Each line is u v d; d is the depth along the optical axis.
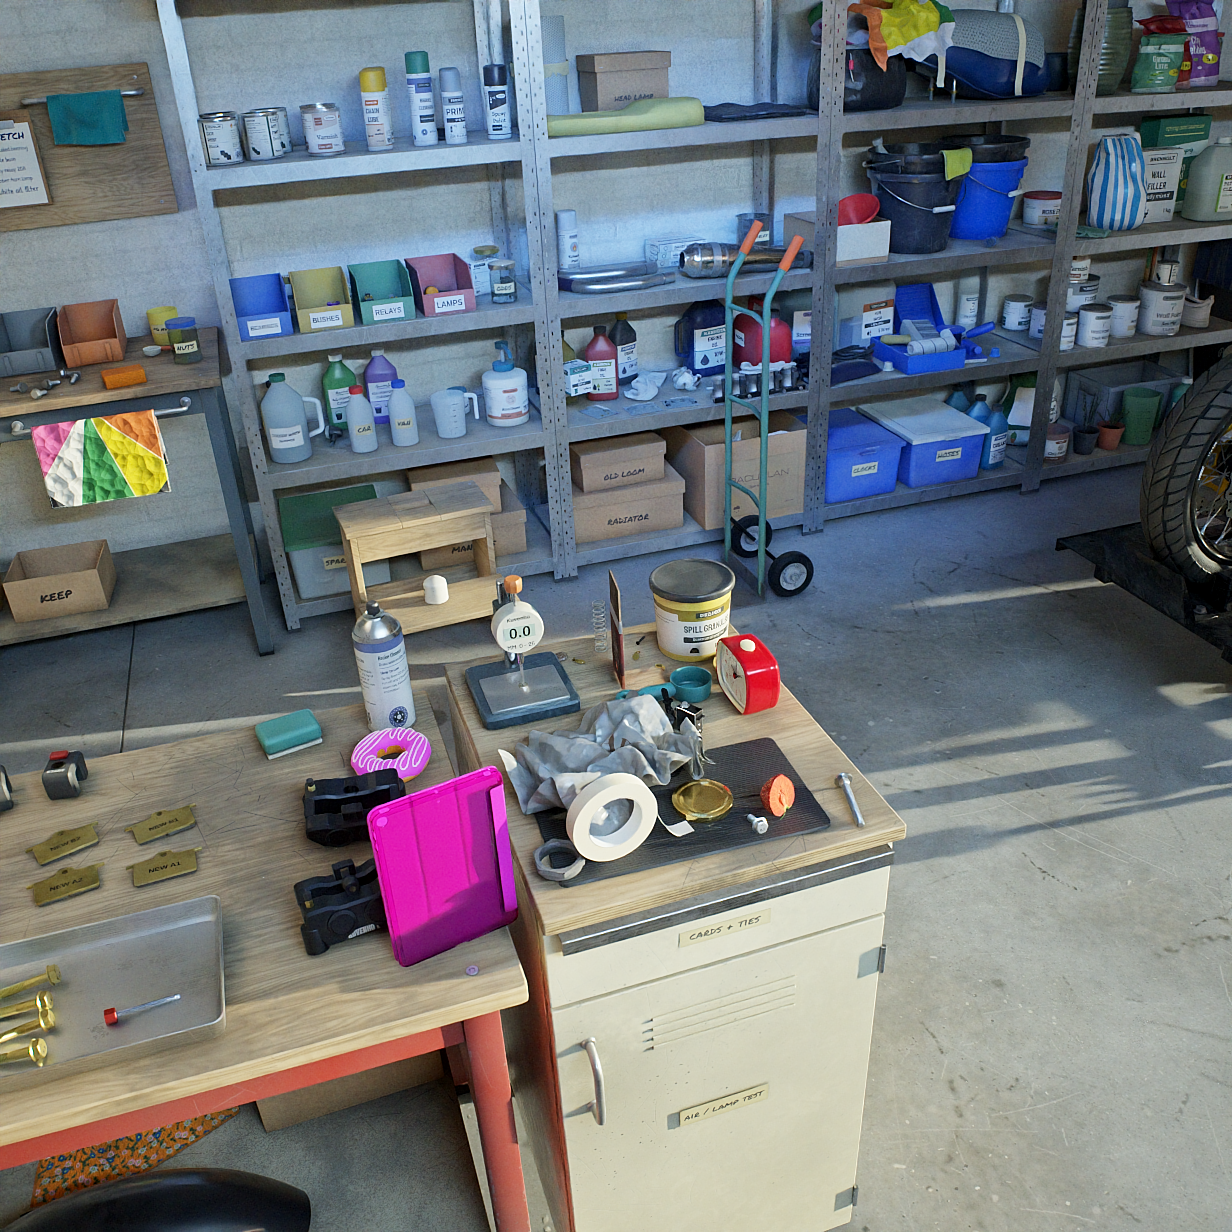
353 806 1.310
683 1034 1.299
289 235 3.330
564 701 1.438
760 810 1.250
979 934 2.217
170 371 2.953
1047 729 2.812
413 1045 1.147
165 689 3.175
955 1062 1.954
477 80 3.295
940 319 4.035
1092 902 2.277
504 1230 1.334
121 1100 1.027
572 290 3.315
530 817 1.265
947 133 3.841
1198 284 4.421
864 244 3.459
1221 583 2.517
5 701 3.156
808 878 1.203
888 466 3.880
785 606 3.436
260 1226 1.363
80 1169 1.501
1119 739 2.760
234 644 3.385
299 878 1.280
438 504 3.141
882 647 3.198
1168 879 2.323
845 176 3.798
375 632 1.450
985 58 3.353
